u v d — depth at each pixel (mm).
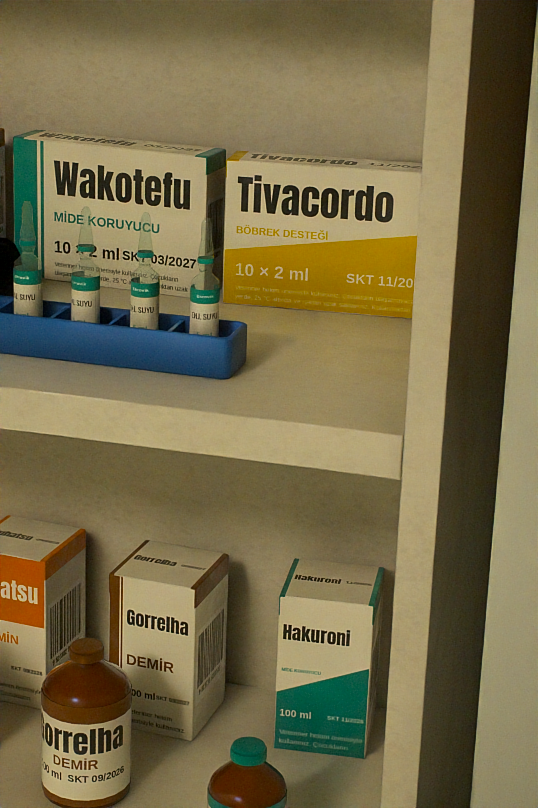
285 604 1026
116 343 860
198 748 1056
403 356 902
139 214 993
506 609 648
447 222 742
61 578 1086
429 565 793
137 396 822
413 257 961
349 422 797
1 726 1073
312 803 1000
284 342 919
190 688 1051
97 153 991
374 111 998
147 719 1069
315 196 960
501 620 650
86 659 968
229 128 1024
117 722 973
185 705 1056
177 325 870
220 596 1076
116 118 1041
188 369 854
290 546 1097
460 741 996
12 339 874
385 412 812
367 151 1006
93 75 1037
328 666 1034
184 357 852
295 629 1030
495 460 1005
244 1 999
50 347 870
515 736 663
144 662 1057
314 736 1051
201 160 970
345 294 975
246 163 962
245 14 1001
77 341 865
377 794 1012
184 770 1030
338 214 961
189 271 992
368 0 980
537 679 653
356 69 993
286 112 1012
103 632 1153
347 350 909
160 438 814
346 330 946
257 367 874
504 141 866
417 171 948
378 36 984
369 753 1057
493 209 855
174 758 1043
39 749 1048
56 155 1001
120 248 1004
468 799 1083
